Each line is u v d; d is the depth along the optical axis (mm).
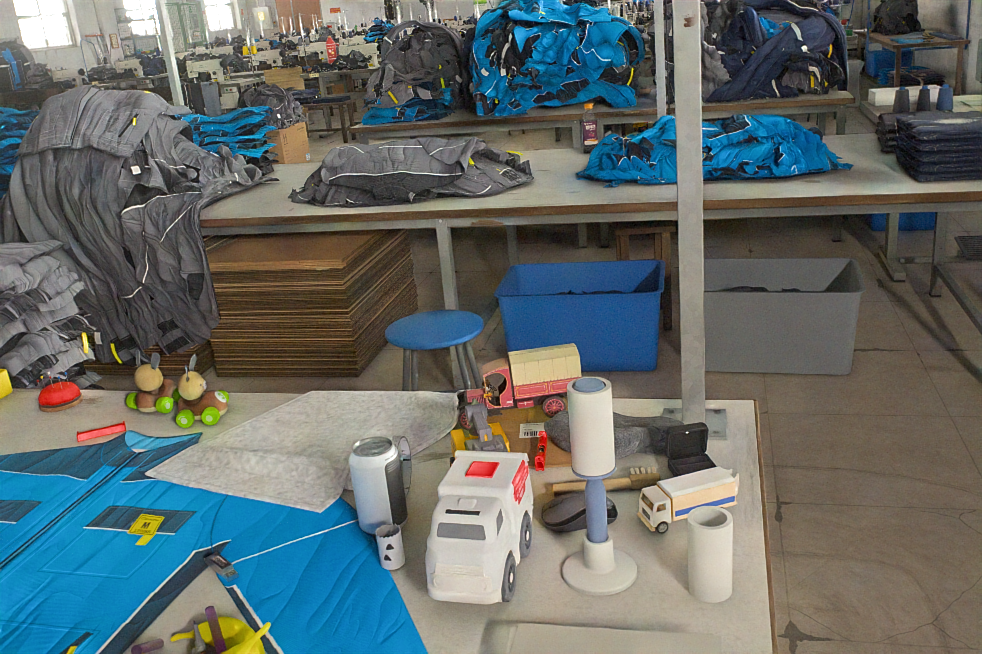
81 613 1089
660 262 3584
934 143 2778
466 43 5081
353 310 3539
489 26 4969
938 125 2836
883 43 8142
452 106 5346
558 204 2991
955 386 3022
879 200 2735
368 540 1190
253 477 1372
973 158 2768
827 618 2000
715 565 994
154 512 1306
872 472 2560
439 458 1393
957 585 2061
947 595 2032
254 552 1186
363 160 3322
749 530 1136
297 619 1045
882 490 2467
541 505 1238
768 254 4643
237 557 1179
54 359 2344
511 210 3015
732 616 986
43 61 19580
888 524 2314
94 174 3376
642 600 1026
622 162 3190
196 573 1153
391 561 1119
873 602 2035
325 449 1449
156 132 3548
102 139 3377
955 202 2726
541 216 3043
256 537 1219
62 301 2346
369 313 3691
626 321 3308
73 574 1171
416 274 4883
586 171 3355
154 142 3527
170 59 4266
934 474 2518
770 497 2488
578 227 5038
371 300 3709
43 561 1206
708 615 991
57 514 1325
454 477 1084
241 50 18196
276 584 1113
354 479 1172
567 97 4852
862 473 2560
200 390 1592
